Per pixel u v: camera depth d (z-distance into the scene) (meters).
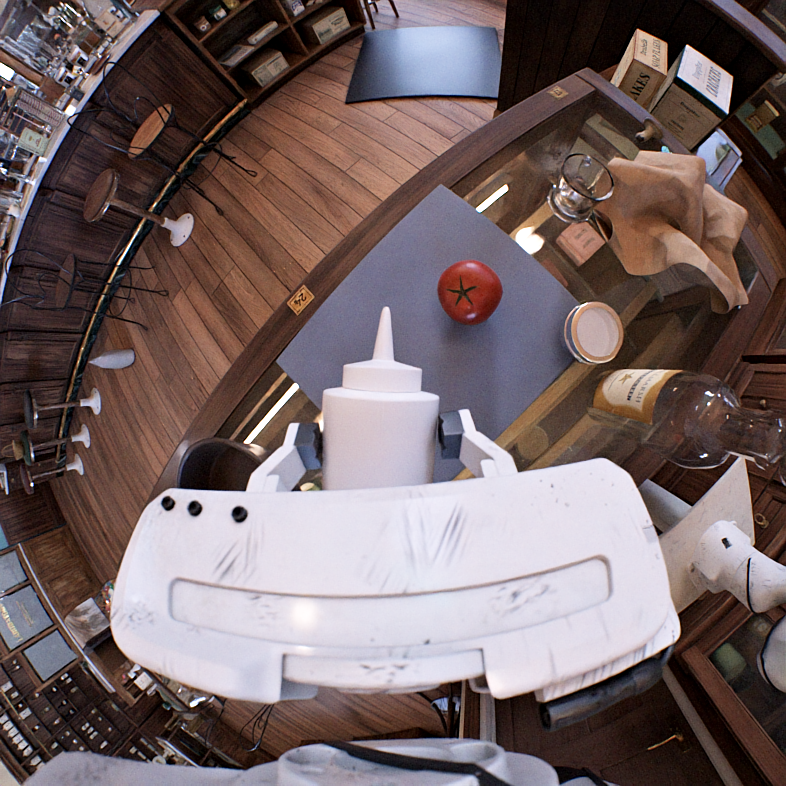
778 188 0.674
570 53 0.514
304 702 1.836
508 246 0.304
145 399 1.779
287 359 0.361
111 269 1.618
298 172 1.433
